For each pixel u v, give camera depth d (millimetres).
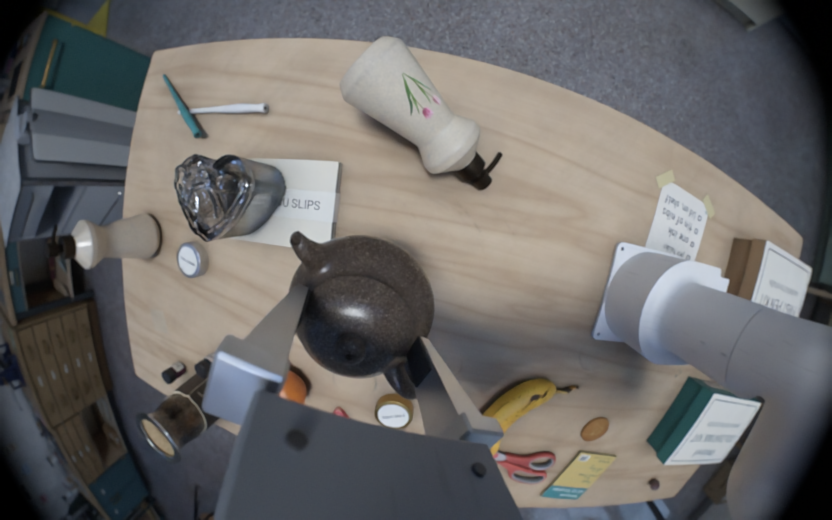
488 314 316
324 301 147
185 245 320
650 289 221
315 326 147
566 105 265
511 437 346
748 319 122
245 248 330
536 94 266
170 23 1055
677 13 800
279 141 302
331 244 171
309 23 1027
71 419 1242
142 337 387
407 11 986
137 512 2033
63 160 492
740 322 127
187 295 355
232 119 301
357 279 153
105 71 760
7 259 712
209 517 1103
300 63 282
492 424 113
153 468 1870
